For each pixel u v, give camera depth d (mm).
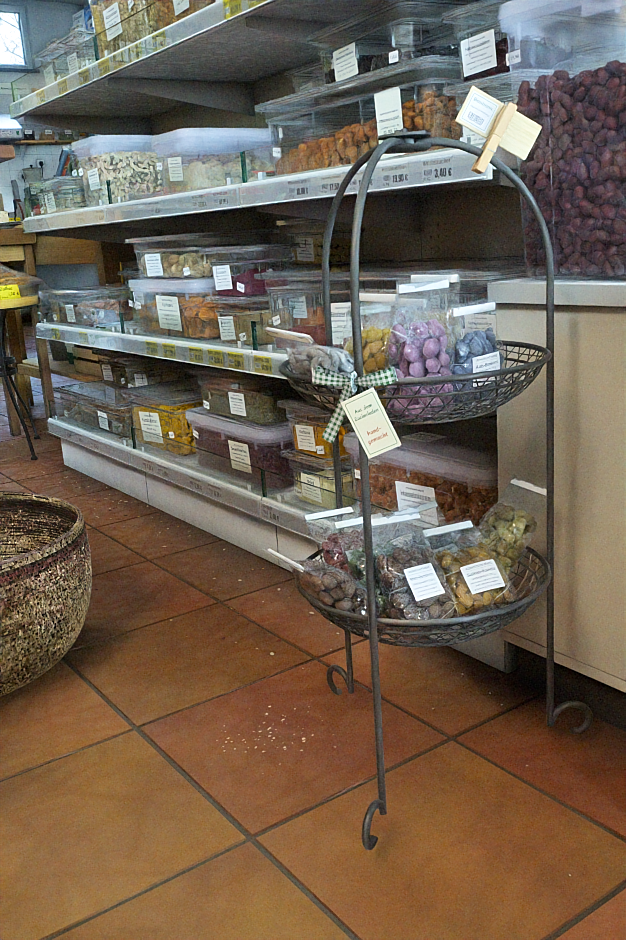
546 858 1023
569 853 1029
